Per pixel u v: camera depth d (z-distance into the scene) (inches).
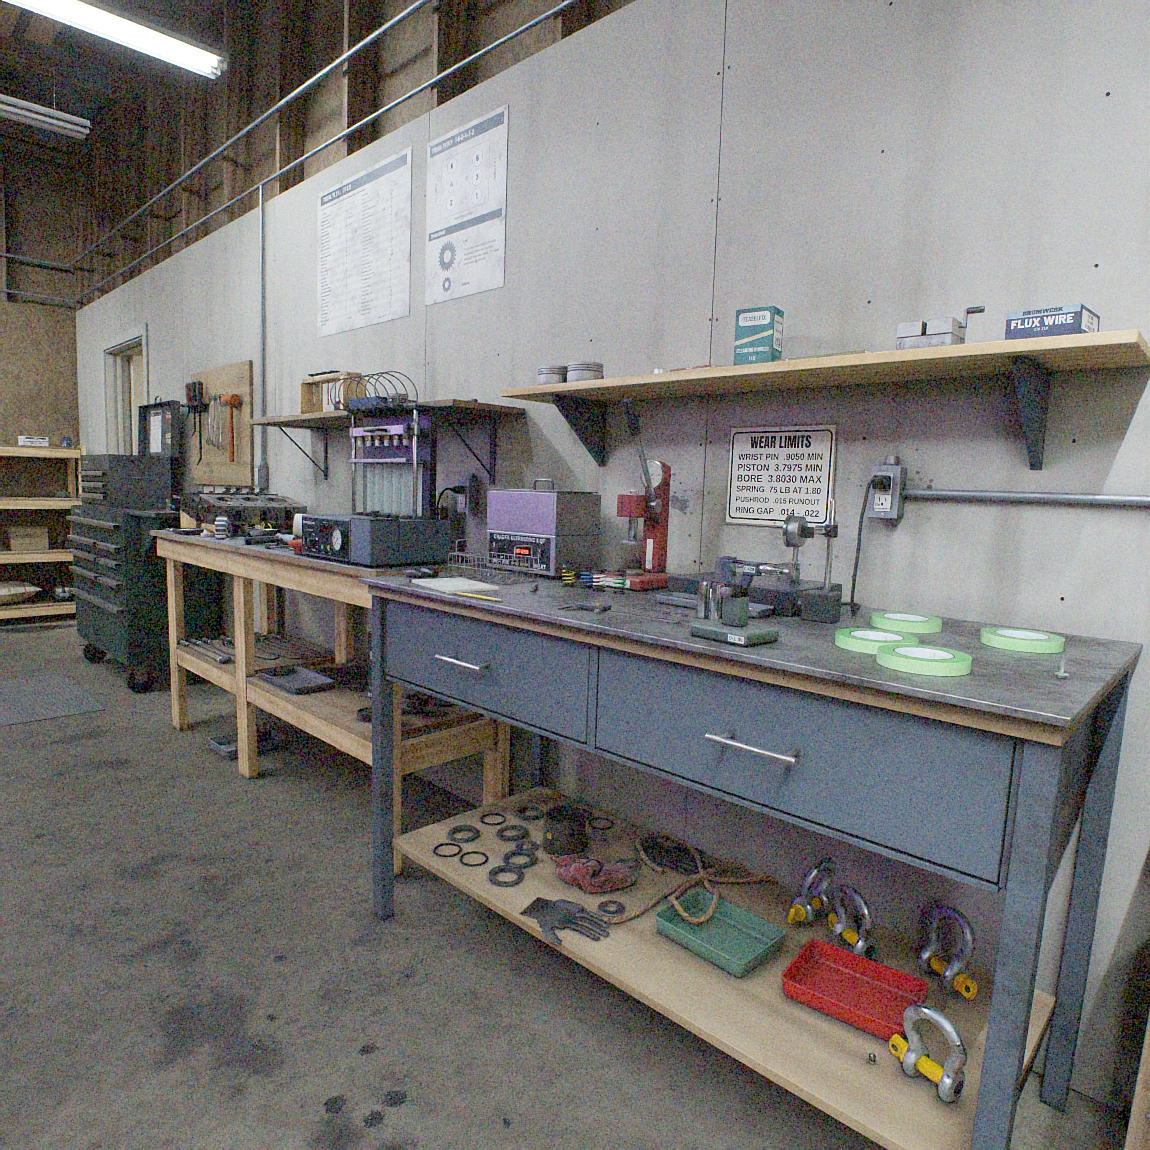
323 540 86.93
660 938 60.21
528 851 73.18
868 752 40.06
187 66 122.01
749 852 74.09
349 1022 61.20
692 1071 57.19
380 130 118.29
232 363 150.96
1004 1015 35.64
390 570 79.27
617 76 78.92
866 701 39.16
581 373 76.30
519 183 90.27
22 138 214.17
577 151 83.52
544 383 79.71
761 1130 51.77
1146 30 48.02
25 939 69.80
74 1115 50.37
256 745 111.05
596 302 83.10
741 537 72.43
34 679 159.13
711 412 73.81
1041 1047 56.68
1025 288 54.34
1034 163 53.27
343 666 117.53
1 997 61.65
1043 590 54.93
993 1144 36.26
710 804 76.97
